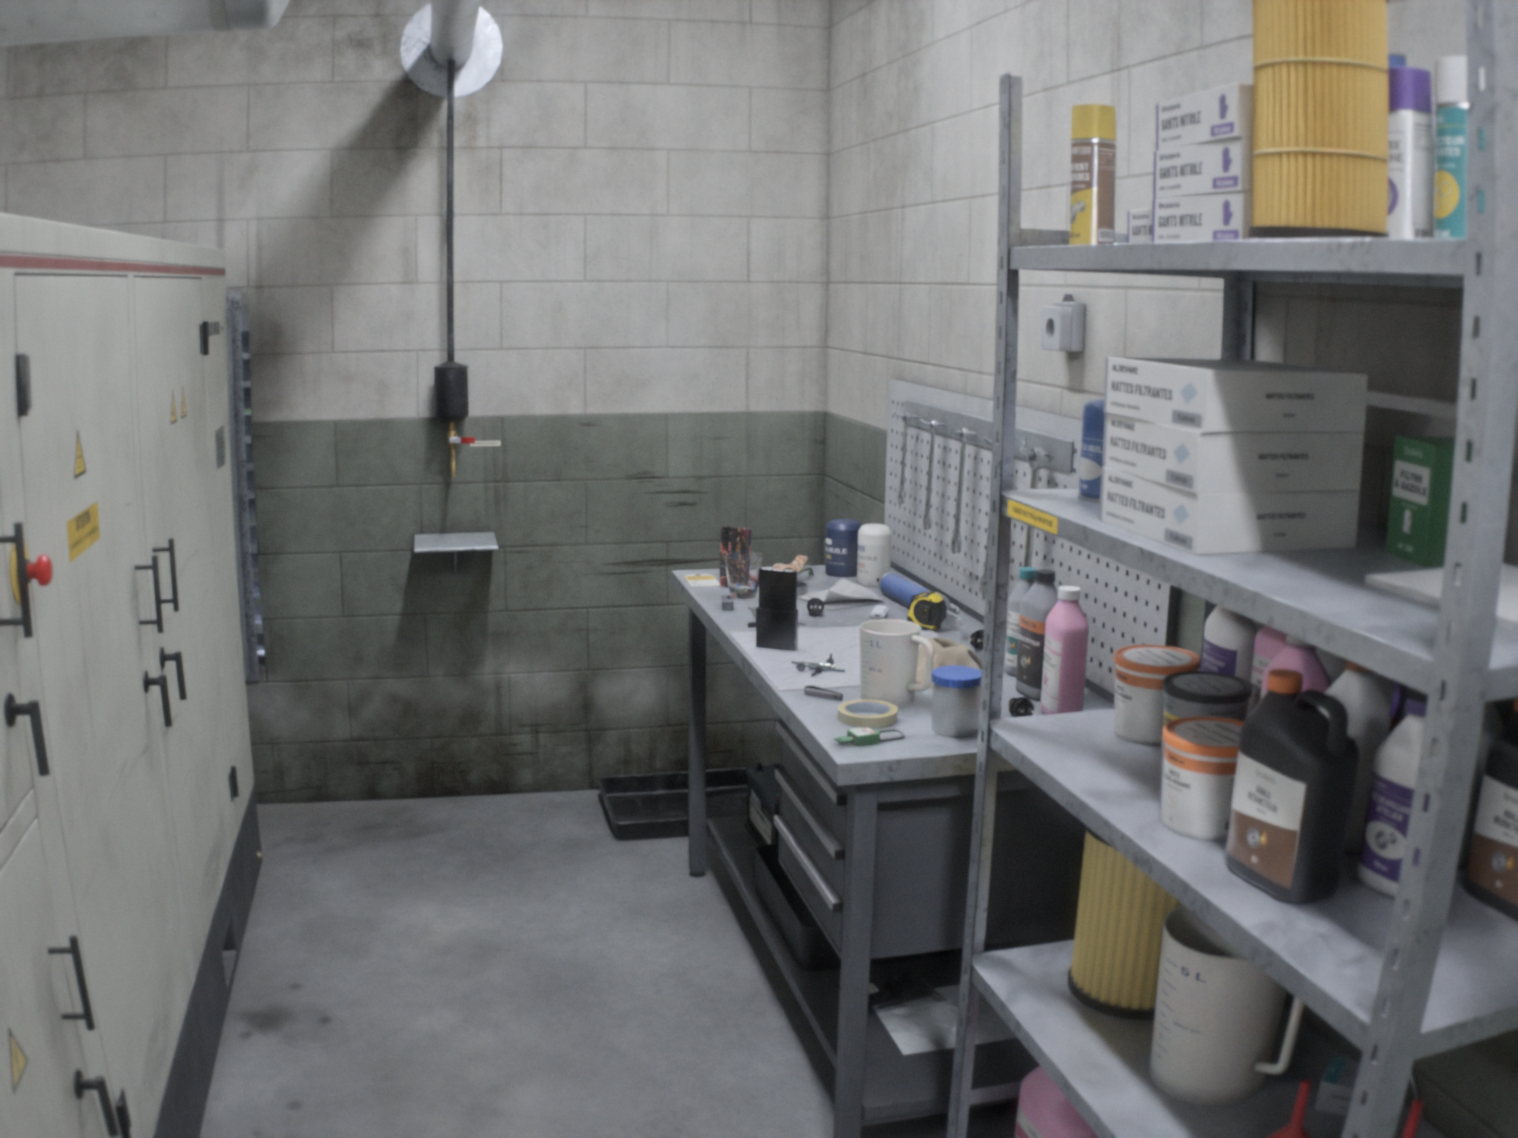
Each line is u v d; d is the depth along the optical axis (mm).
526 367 4042
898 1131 2484
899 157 3503
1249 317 1984
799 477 4287
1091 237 1800
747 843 3520
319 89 3759
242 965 3062
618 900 3524
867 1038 2553
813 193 4133
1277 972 1265
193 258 2897
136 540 2290
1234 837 1457
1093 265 1631
